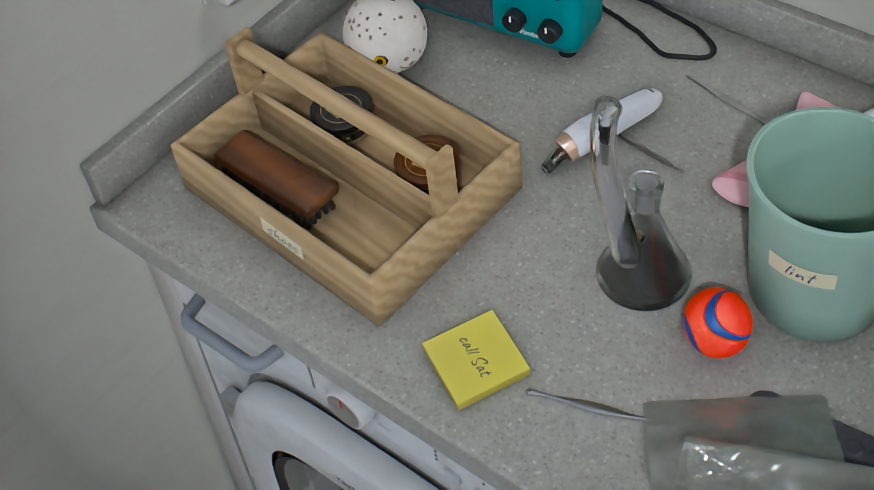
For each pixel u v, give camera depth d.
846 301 1.106
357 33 1.405
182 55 1.388
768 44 1.466
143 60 1.339
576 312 1.199
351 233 1.282
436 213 1.204
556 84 1.443
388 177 1.259
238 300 1.236
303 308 1.224
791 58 1.450
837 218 1.222
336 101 1.242
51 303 1.355
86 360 1.437
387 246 1.266
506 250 1.262
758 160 1.138
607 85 1.436
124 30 1.299
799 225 1.045
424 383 1.150
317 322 1.210
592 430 1.103
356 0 1.584
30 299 1.325
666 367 1.147
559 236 1.272
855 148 1.161
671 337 1.171
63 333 1.388
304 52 1.414
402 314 1.211
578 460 1.082
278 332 1.209
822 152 1.177
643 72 1.449
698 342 1.123
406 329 1.197
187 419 1.652
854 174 1.179
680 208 1.289
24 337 1.339
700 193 1.303
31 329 1.343
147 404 1.566
